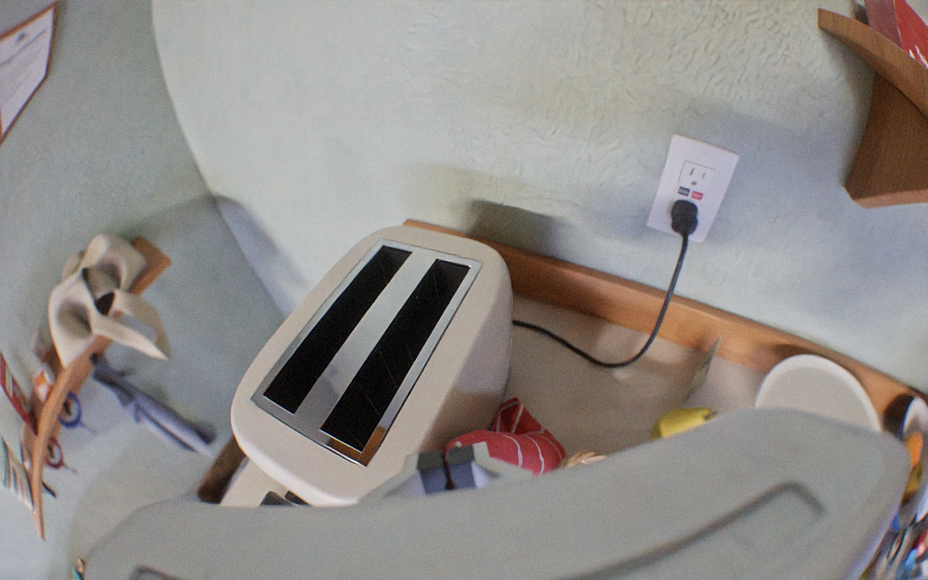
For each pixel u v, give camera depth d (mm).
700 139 282
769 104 223
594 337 470
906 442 212
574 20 257
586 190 383
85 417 512
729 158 274
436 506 73
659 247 388
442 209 501
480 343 252
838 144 201
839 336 324
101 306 471
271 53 405
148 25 400
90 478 489
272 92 463
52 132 261
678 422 307
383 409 279
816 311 326
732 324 385
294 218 697
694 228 311
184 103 576
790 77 193
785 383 316
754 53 199
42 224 327
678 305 408
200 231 817
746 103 235
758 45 192
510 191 429
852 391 289
